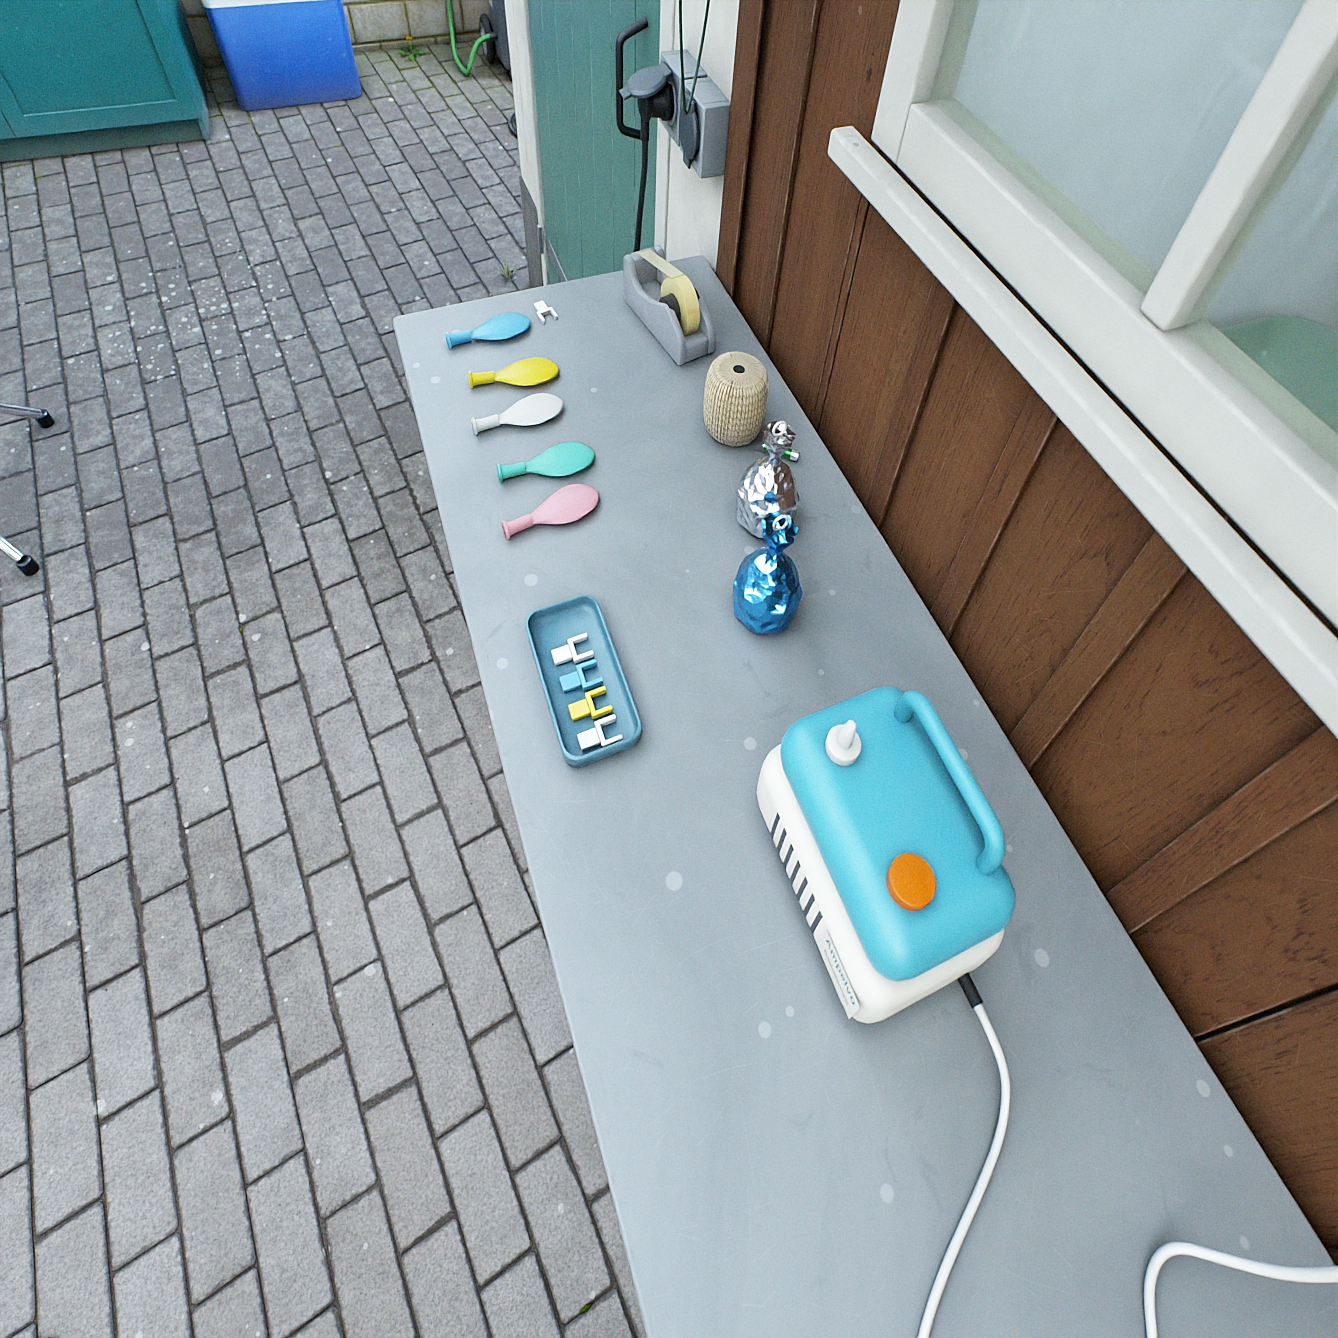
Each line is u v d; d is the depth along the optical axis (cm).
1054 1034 56.0
